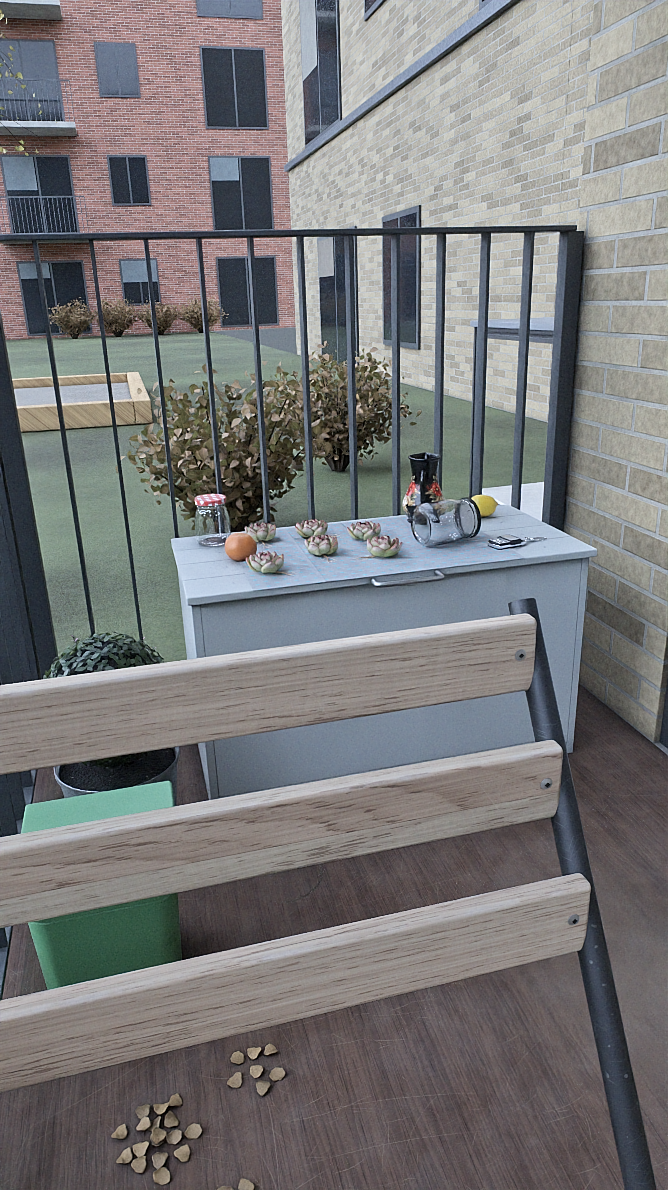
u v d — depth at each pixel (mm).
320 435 3296
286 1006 382
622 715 1888
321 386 4358
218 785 1558
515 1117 988
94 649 1327
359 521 1830
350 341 1748
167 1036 369
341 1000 390
